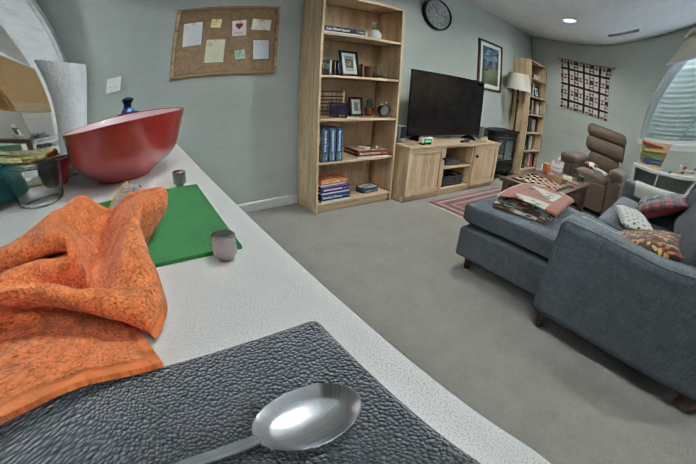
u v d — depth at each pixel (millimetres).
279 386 151
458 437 126
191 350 172
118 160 409
